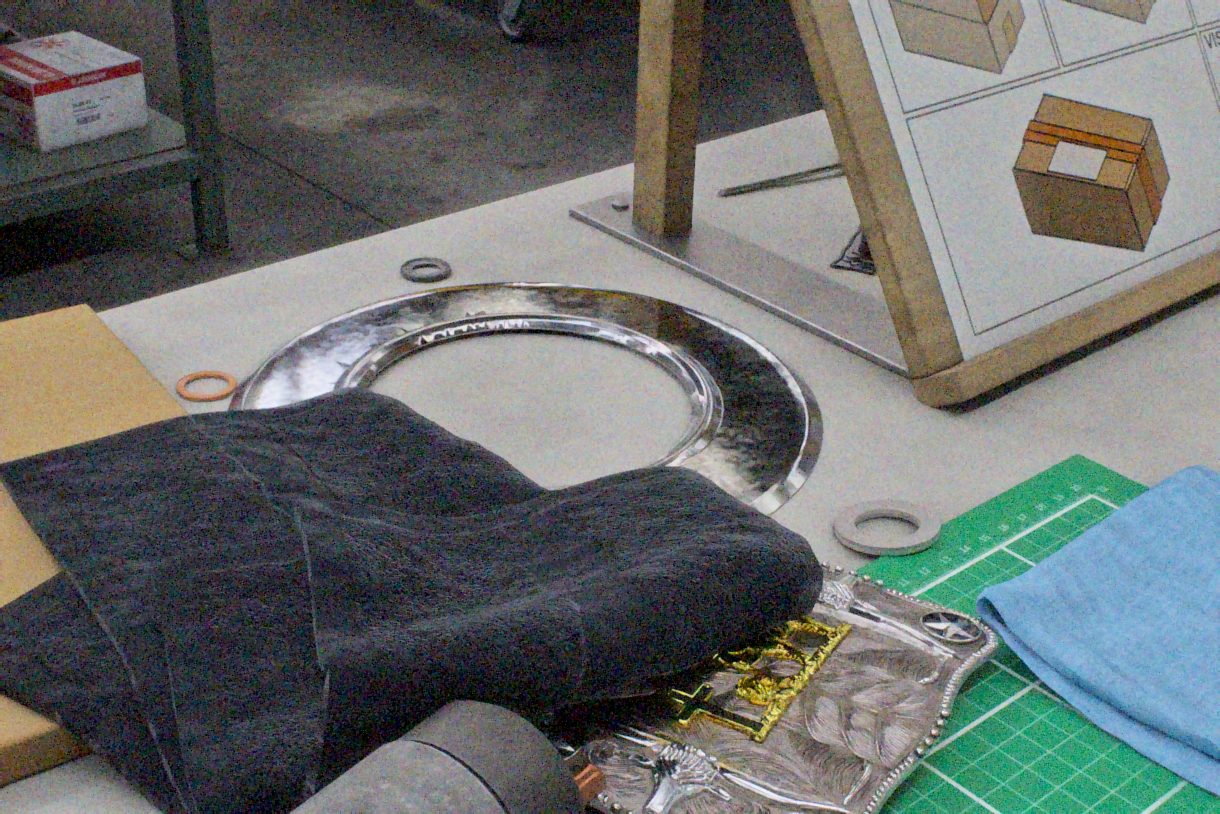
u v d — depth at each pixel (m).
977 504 0.554
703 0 0.693
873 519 0.544
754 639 0.449
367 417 0.553
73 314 0.627
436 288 0.682
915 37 0.627
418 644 0.390
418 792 0.348
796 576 0.440
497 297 0.675
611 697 0.432
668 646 0.417
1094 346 0.661
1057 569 0.499
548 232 0.746
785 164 0.832
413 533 0.484
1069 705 0.457
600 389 0.617
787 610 0.440
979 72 0.646
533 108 3.289
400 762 0.357
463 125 3.189
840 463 0.575
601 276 0.706
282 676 0.432
